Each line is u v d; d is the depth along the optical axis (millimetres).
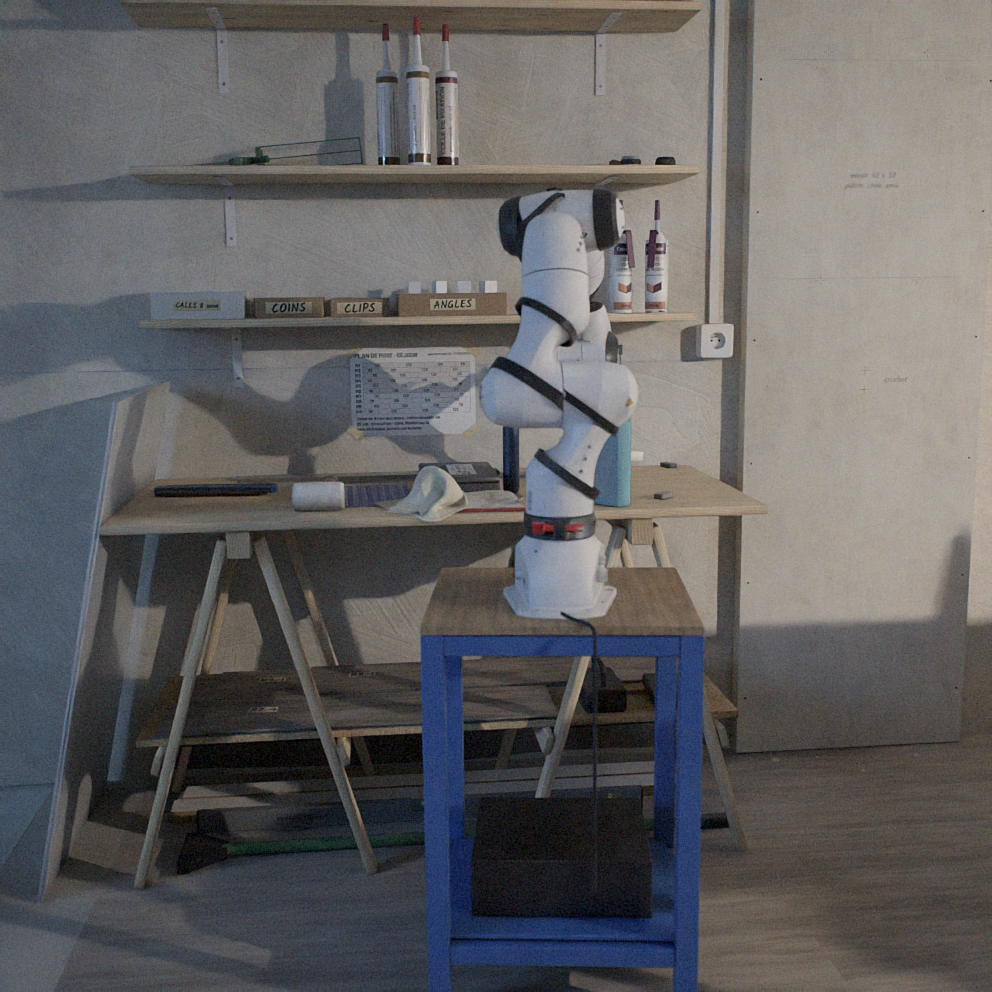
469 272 2732
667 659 2111
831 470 2856
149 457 2574
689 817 1791
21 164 2589
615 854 1907
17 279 2628
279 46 2605
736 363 2835
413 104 2505
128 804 2706
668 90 2710
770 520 2861
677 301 2795
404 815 2586
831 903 2227
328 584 2820
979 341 2841
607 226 1937
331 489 2246
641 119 2715
